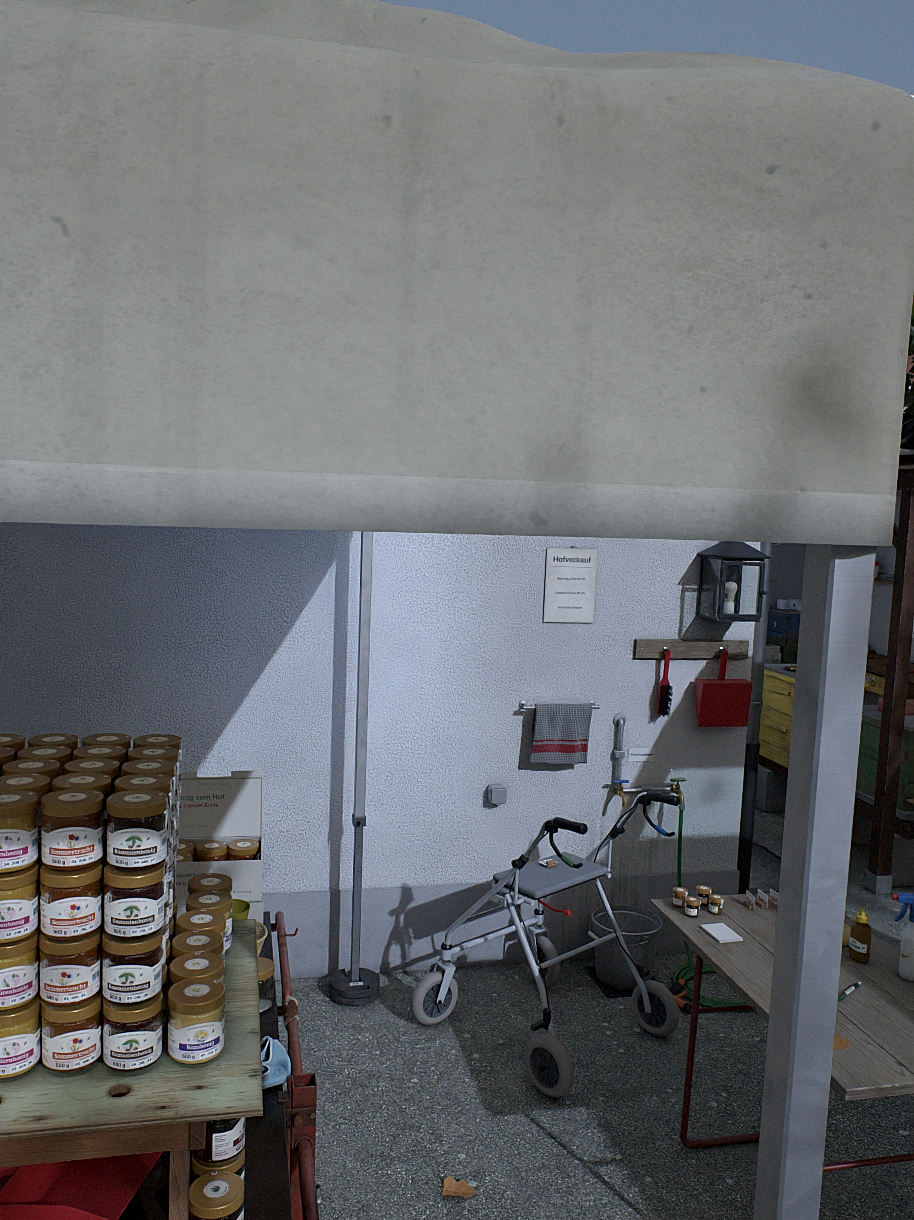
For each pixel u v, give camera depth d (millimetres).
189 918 1663
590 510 689
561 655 4018
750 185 685
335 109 623
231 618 3712
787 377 704
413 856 3981
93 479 613
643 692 4118
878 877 5031
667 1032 3536
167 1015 1532
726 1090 3267
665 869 4238
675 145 672
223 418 625
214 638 3706
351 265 633
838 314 704
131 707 3670
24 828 1318
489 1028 3600
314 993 3807
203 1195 1426
